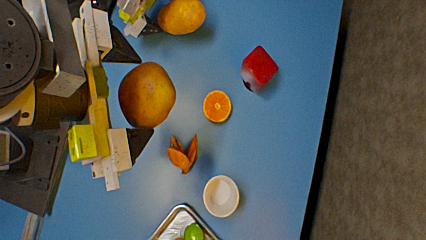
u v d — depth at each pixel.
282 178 0.626
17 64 0.137
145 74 0.316
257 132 0.641
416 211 0.577
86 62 0.246
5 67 0.132
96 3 0.637
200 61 0.664
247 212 0.616
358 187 0.849
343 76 1.178
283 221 0.613
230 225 0.612
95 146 0.243
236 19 0.680
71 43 0.179
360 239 0.766
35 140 0.591
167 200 0.619
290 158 0.632
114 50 0.294
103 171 0.280
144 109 0.316
